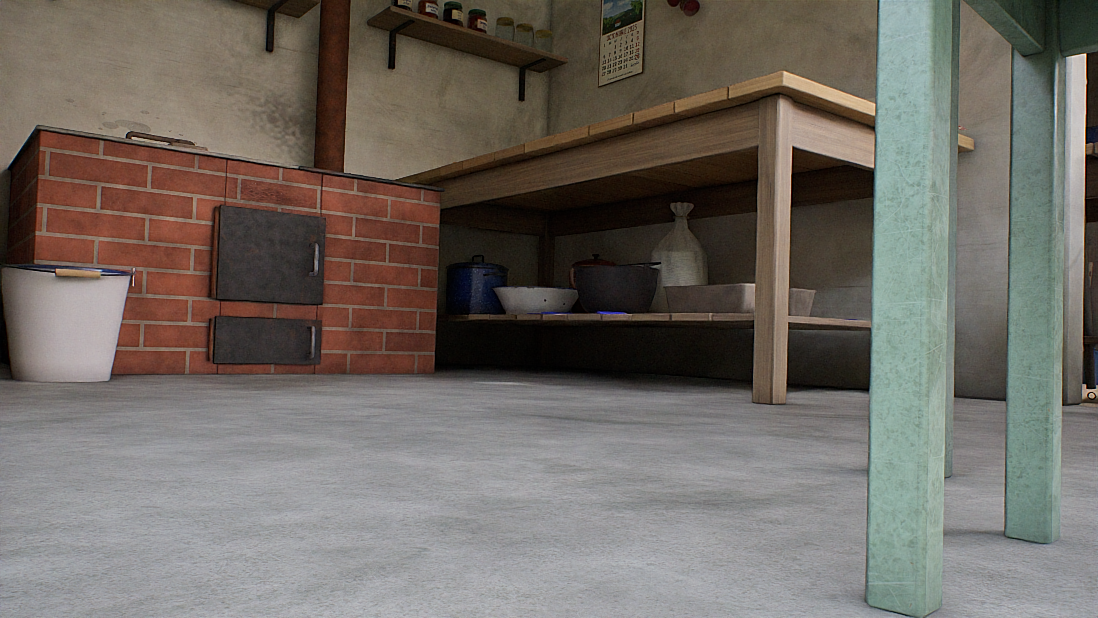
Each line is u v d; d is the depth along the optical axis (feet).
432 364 9.561
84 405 4.631
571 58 13.387
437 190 9.585
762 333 6.504
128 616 1.309
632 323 9.021
